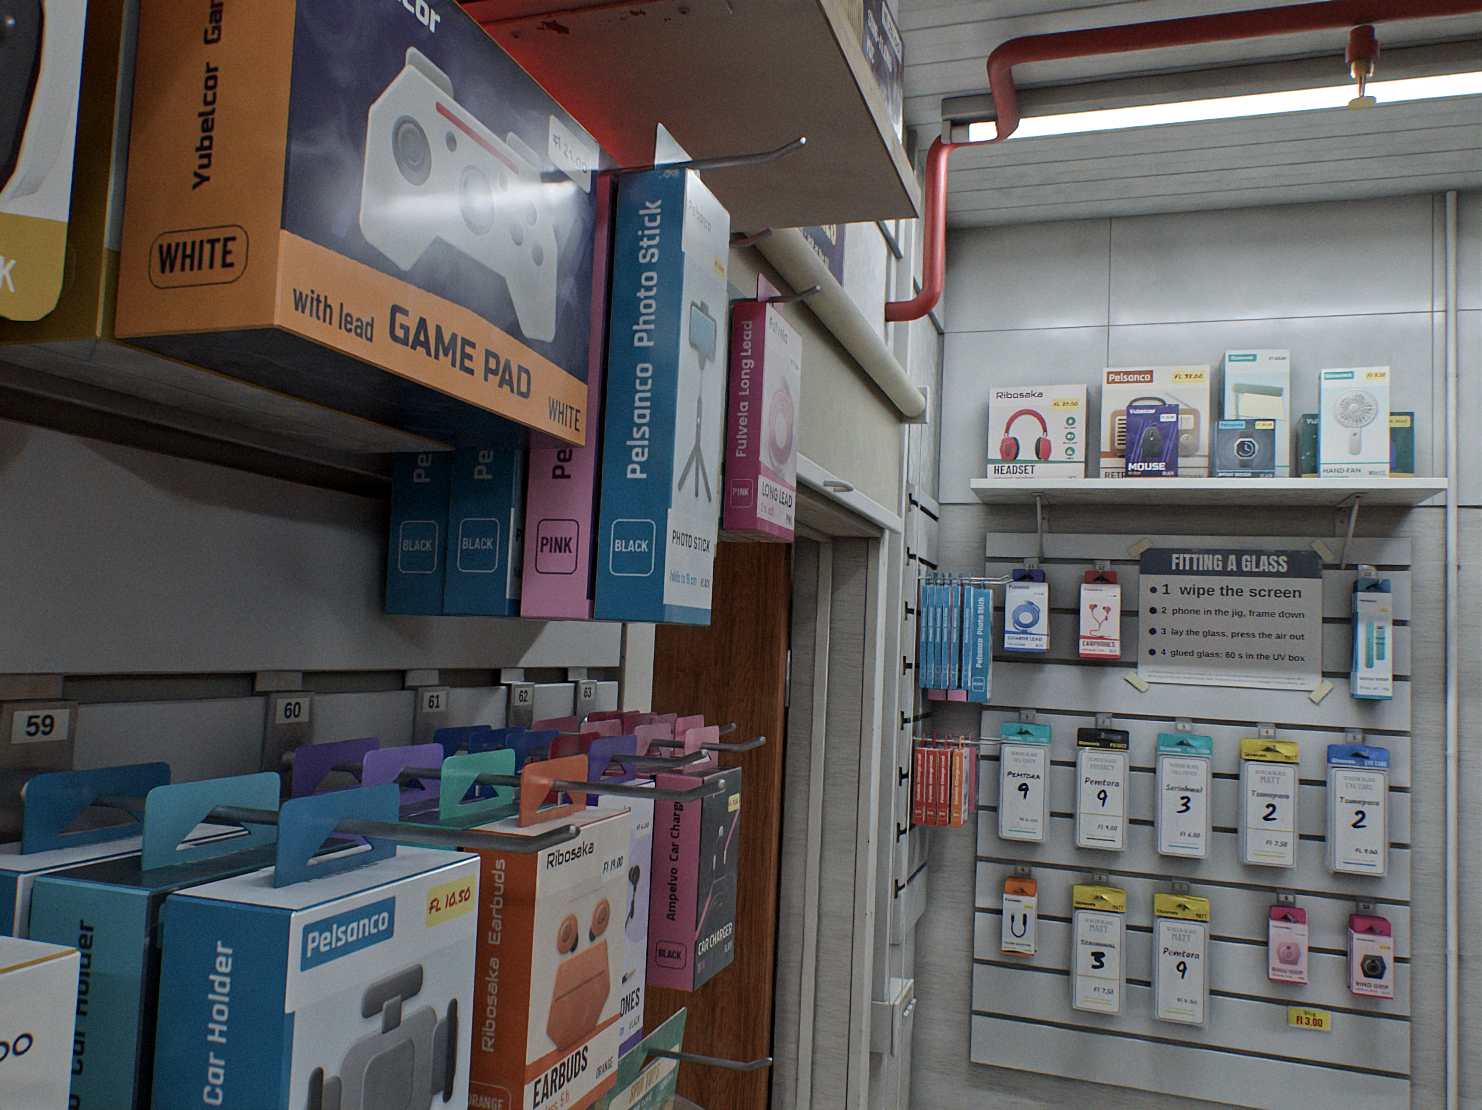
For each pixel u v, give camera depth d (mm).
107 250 343
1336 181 2085
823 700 1792
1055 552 2268
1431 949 2019
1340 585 2099
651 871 653
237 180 327
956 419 2370
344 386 393
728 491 735
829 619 1807
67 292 345
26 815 363
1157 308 2259
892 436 1771
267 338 332
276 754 516
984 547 2334
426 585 564
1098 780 2150
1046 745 2230
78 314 343
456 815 473
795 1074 1765
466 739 627
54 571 409
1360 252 2149
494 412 430
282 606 521
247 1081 305
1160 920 2102
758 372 735
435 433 478
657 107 672
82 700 435
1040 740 2201
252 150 327
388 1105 345
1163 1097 2137
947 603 2083
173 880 335
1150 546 2208
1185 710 2165
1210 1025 2104
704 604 566
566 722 731
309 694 536
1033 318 2337
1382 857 1994
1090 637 2139
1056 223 2339
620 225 542
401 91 372
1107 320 2289
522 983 429
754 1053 1742
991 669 2207
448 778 467
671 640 1843
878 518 1642
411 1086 356
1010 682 2275
